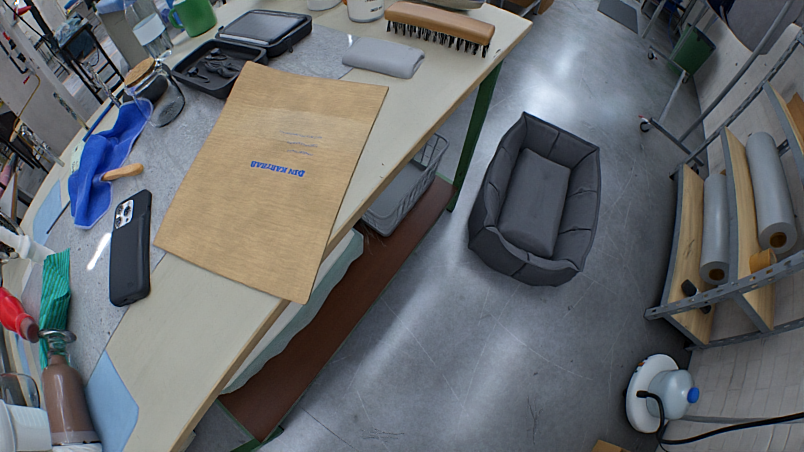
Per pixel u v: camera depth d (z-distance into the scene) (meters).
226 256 0.255
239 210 0.276
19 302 0.177
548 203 1.104
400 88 0.353
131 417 0.174
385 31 0.417
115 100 0.299
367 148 0.312
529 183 1.142
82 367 0.184
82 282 0.231
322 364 0.763
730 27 0.658
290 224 0.270
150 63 0.263
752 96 0.604
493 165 1.097
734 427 0.329
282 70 0.374
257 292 0.245
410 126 0.325
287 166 0.298
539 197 1.118
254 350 0.682
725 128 0.830
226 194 0.283
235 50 0.392
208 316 0.233
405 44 0.399
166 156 0.312
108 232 0.264
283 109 0.333
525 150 1.231
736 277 0.531
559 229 1.127
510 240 1.073
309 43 0.403
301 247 0.260
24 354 0.160
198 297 0.240
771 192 0.518
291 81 0.351
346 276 0.876
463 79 0.364
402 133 0.321
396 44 0.373
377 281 0.871
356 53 0.362
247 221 0.271
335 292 0.854
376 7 0.408
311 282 0.247
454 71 0.371
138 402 0.184
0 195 0.791
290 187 0.287
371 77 0.363
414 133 0.321
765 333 0.448
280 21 0.393
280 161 0.300
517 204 1.101
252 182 0.289
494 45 0.406
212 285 0.246
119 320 0.219
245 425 0.664
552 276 0.935
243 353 0.226
